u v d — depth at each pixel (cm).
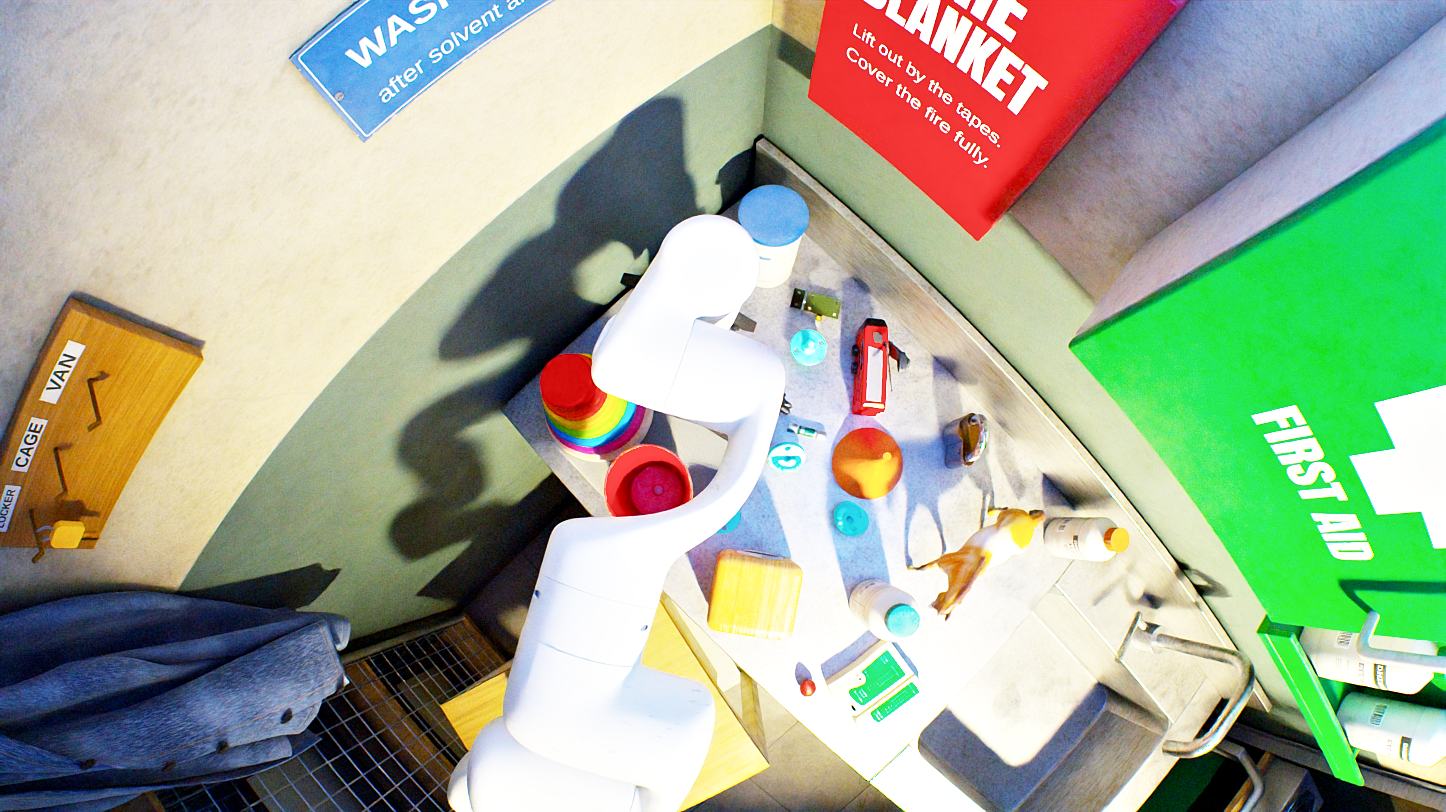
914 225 62.6
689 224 37.8
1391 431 15.8
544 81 37.6
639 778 31.3
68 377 17.2
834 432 76.9
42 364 15.0
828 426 77.0
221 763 36.1
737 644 71.8
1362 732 32.5
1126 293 31.6
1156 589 70.2
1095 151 35.4
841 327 79.4
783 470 72.0
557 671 31.3
